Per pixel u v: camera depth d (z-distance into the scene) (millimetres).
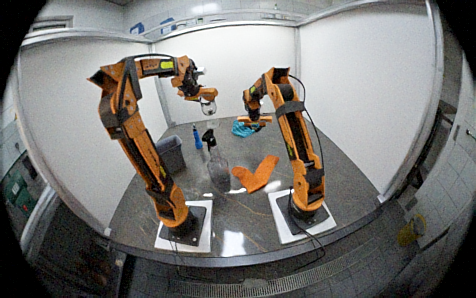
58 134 174
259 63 948
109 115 148
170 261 288
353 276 474
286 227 357
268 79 366
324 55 619
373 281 344
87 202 275
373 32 237
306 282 573
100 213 326
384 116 338
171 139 659
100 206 338
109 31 292
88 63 263
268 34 814
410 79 170
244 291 595
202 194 514
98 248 536
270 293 563
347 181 475
